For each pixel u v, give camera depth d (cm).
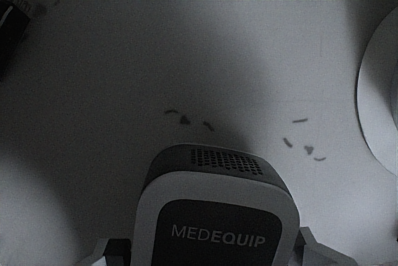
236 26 16.7
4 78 16.9
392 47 16.6
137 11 16.4
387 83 17.0
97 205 18.7
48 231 19.0
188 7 16.4
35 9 16.1
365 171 18.7
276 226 12.9
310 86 17.5
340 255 13.3
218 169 13.5
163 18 16.5
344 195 19.0
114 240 15.9
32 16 16.2
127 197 18.6
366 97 17.4
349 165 18.6
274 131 18.0
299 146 18.2
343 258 13.1
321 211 19.2
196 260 13.1
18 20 14.8
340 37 16.9
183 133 17.9
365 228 19.6
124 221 18.9
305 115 17.8
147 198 12.8
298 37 16.9
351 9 16.5
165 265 13.2
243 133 17.9
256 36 16.8
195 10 16.4
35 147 17.8
